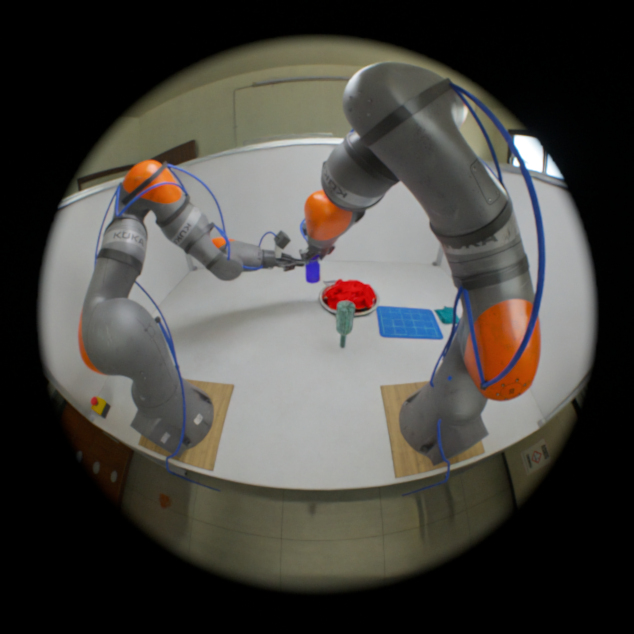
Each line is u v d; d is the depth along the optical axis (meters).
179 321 0.958
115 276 0.319
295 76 1.085
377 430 0.544
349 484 0.423
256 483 0.423
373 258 1.414
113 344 0.265
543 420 0.394
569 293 0.357
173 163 1.457
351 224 0.543
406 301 1.045
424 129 0.133
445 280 1.229
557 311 0.424
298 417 0.589
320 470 0.459
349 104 0.152
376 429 0.547
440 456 0.405
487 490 0.779
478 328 0.243
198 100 1.123
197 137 1.419
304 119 1.418
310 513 0.895
